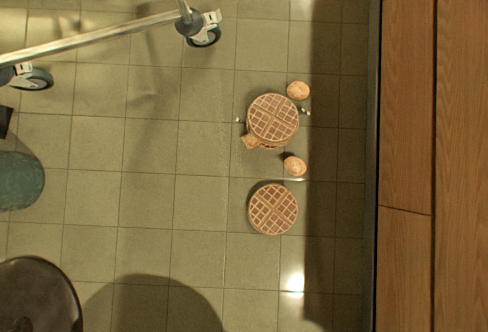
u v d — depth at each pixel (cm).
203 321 97.2
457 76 58.9
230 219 99.1
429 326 64.1
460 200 56.5
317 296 97.8
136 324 97.1
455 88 59.3
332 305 97.6
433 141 66.3
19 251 98.3
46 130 100.5
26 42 102.2
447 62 62.0
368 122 99.5
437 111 64.6
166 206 99.3
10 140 100.3
